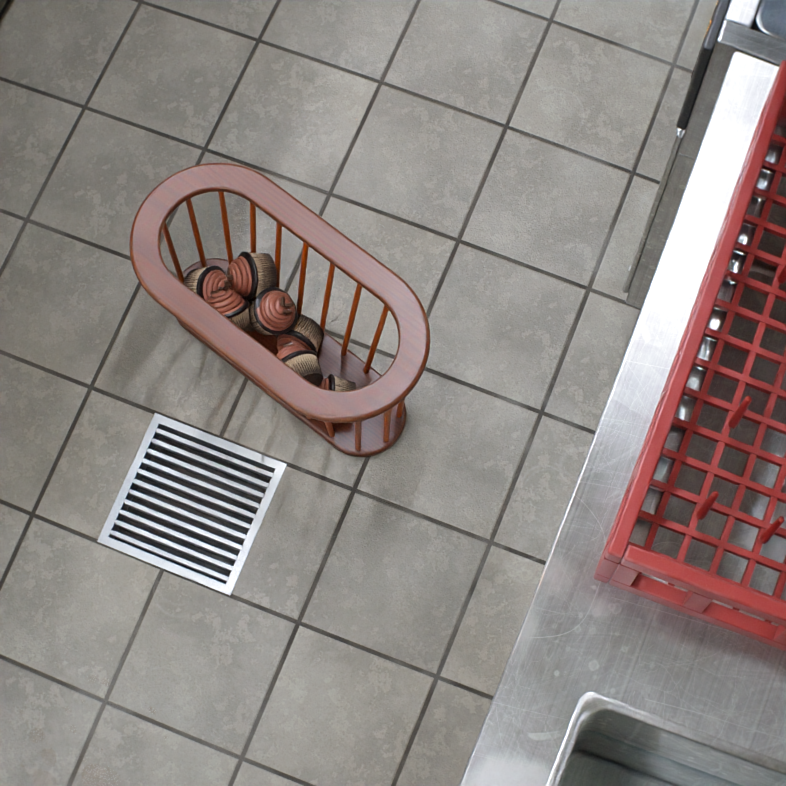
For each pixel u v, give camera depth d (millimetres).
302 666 2348
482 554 2397
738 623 1487
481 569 2391
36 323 2497
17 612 2367
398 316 2220
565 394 2469
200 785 2297
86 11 2656
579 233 2544
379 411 2183
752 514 1828
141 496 2420
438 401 2464
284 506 2416
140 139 2587
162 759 2308
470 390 2470
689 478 1840
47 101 2607
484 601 2377
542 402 2465
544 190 2565
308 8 2658
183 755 2310
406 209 2554
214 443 2444
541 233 2544
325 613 2371
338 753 2312
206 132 2591
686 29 2653
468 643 2359
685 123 1876
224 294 2374
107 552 2394
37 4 2661
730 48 1690
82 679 2340
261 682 2341
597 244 2539
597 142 2590
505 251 2535
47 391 2465
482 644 2359
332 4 2660
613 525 1515
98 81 2618
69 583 2381
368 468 2434
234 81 2618
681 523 1825
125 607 2371
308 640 2359
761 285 1590
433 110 2604
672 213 2071
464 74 2624
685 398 1572
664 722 1482
